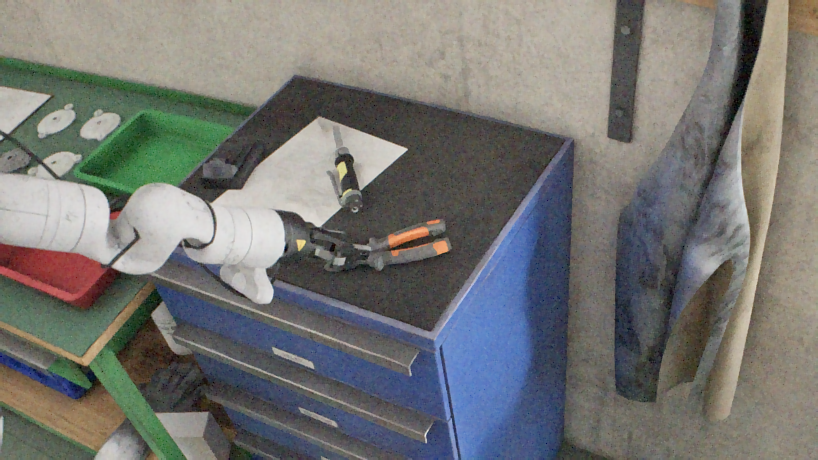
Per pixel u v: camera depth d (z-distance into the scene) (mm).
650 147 1264
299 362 1307
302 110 1373
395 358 1105
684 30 1064
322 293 1125
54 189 673
